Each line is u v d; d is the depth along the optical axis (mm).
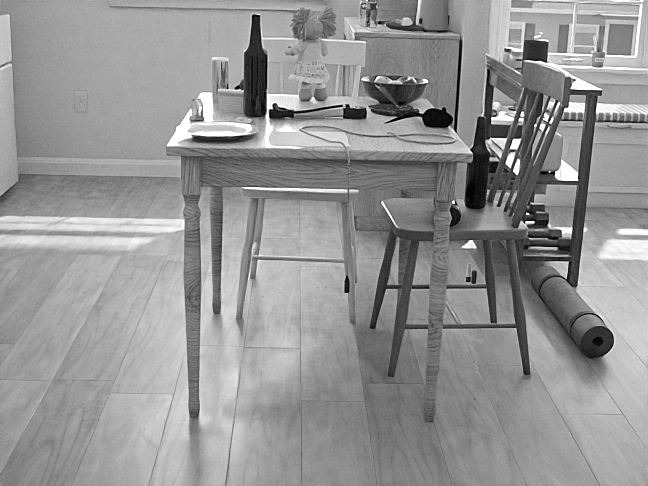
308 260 3518
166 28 5136
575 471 2433
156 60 5182
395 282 3779
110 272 3789
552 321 3428
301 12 3034
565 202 4985
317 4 5109
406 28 4267
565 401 2816
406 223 2903
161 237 4257
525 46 3791
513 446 2550
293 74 3079
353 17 5046
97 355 3029
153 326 3272
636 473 2430
